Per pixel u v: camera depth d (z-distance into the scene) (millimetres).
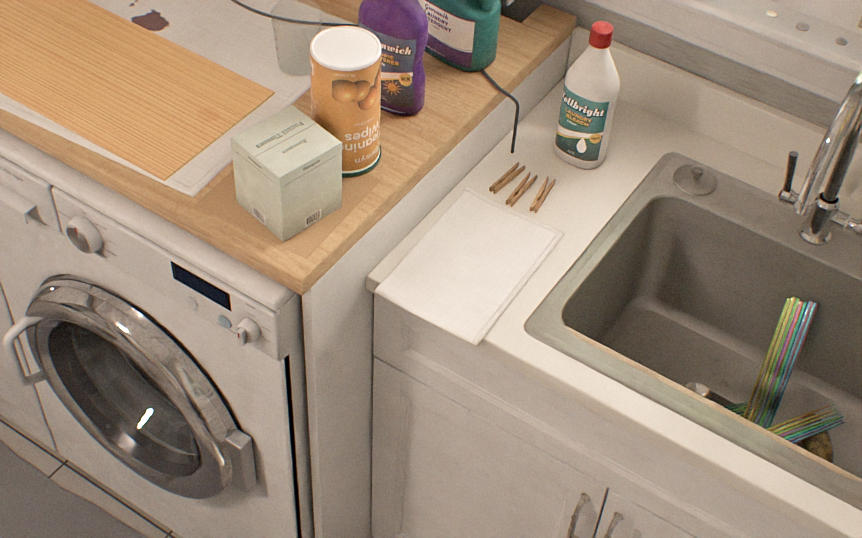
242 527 2277
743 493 1634
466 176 1998
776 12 1893
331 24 2056
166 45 1999
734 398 2033
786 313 1960
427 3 1946
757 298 2022
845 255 1911
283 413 1881
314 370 1833
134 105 1890
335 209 1750
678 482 1745
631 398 1697
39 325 2084
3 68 1937
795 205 1636
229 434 1989
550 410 1817
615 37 2107
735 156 2066
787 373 1960
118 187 1789
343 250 1726
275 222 1689
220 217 1733
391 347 1950
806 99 1962
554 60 2119
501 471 2007
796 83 1939
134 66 1956
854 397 2023
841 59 1827
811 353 2026
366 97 1705
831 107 1944
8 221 2028
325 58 1669
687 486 1738
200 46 2005
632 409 1684
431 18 1959
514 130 2005
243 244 1698
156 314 1922
